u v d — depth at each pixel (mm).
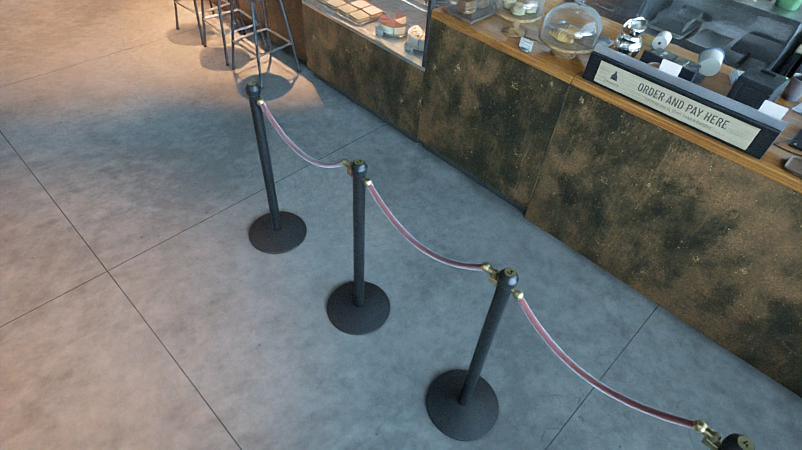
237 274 2610
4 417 2061
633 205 2444
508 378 2298
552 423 2167
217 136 3384
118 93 3654
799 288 2085
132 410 2104
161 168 3133
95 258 2630
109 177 3051
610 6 3719
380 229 2887
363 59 3365
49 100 3545
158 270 2600
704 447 2139
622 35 2246
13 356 2240
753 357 2392
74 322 2369
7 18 4294
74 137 3287
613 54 2188
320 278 2623
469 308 2548
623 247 2610
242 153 3278
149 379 2199
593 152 2457
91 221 2802
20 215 2803
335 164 1936
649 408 1367
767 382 2366
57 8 4474
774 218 2018
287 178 3139
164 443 2022
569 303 2606
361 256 2185
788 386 2340
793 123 2152
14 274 2535
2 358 2231
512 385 2275
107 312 2415
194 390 2176
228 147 3312
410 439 2085
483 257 2787
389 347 2370
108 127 3380
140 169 3116
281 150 3323
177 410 2114
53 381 2172
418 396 2214
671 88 2063
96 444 2007
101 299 2462
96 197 2930
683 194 2236
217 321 2414
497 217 3009
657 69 2091
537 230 2954
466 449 2071
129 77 3805
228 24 4477
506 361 2356
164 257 2659
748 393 2321
